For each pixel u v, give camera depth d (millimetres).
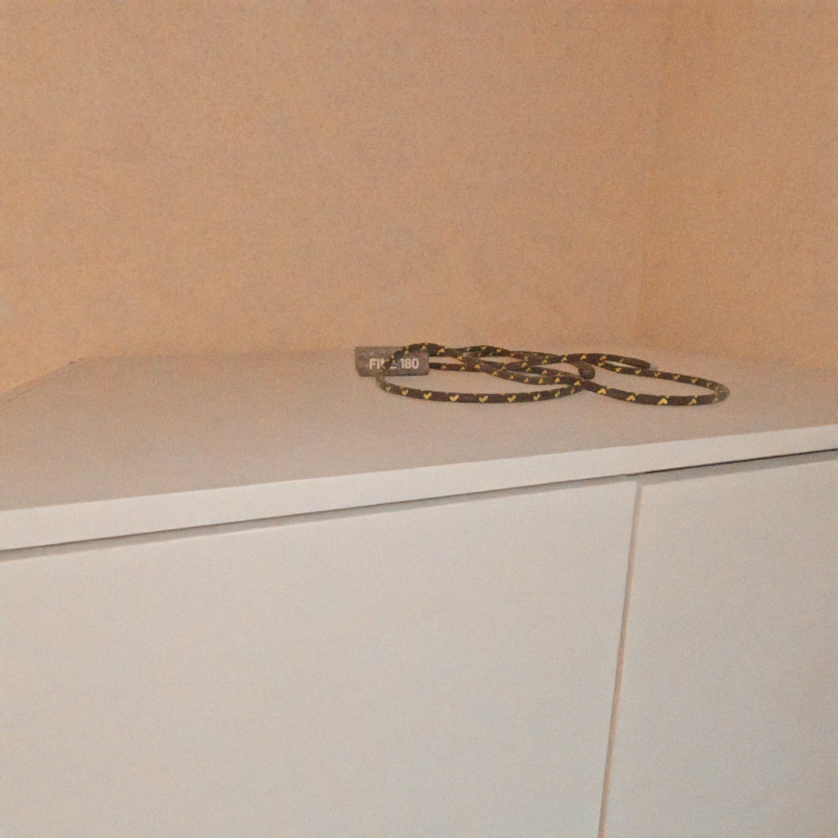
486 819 303
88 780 223
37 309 633
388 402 379
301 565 231
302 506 225
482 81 736
